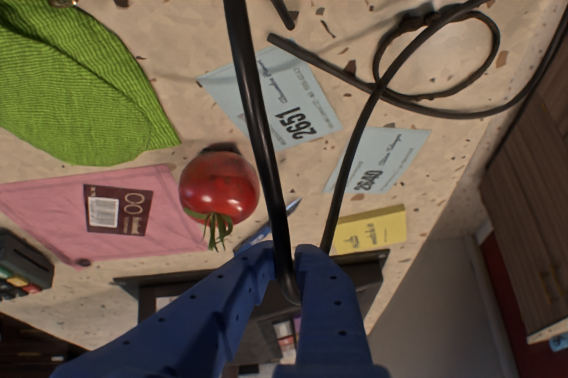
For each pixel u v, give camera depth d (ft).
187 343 0.276
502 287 8.579
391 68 0.686
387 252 1.608
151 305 1.600
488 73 0.843
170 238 1.343
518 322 7.958
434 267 9.391
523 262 5.745
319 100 0.858
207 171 0.881
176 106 0.841
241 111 0.863
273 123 0.907
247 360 2.263
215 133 0.927
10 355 6.864
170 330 0.290
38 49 0.636
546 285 5.183
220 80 0.791
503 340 8.406
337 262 1.639
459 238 9.726
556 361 6.642
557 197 4.815
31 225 1.187
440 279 9.234
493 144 6.564
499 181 6.263
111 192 1.069
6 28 0.615
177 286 1.638
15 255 1.172
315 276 0.344
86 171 0.993
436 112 0.914
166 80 0.778
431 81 0.851
